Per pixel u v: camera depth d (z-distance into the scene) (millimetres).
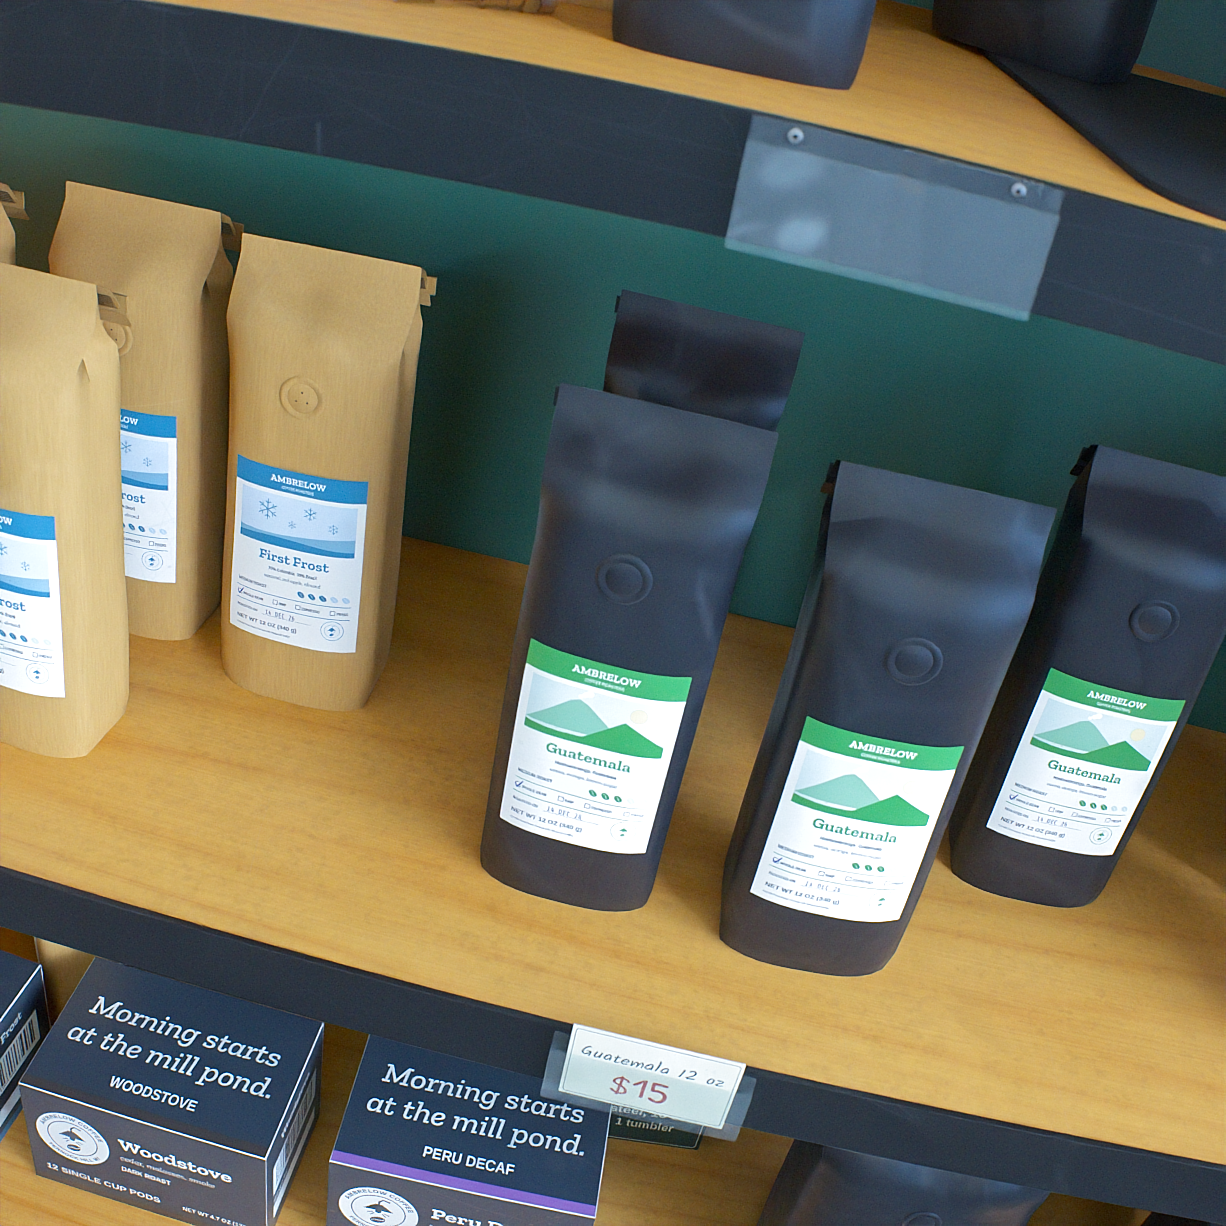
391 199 731
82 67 372
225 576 668
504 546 837
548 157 367
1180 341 364
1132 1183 552
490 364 775
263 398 605
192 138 728
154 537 681
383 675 726
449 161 372
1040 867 650
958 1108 552
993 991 610
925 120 395
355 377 594
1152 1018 610
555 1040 557
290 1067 822
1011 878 656
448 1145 797
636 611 527
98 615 605
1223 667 797
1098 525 559
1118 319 364
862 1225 719
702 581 519
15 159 750
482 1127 812
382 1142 790
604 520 511
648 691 543
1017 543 503
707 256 720
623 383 605
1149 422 726
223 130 377
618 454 513
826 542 528
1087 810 626
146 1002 841
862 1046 572
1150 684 586
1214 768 786
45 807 603
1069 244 355
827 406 754
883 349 731
